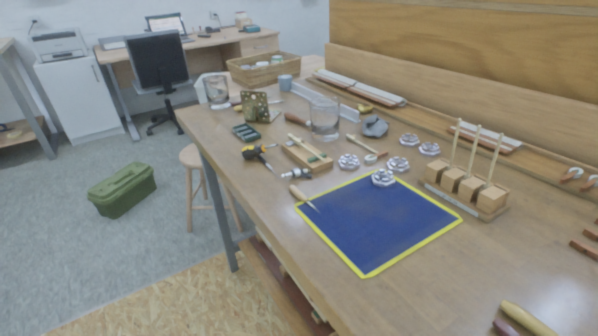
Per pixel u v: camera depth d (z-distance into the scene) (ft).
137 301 4.839
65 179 7.961
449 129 2.775
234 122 3.377
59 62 8.508
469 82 2.852
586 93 2.274
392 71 3.578
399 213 2.003
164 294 4.917
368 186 2.263
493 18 2.633
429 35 3.184
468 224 1.898
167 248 5.743
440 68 3.199
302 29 13.474
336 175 2.419
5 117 9.615
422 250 1.749
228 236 4.798
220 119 3.468
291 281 4.203
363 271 1.644
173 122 10.644
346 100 3.731
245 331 4.338
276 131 3.132
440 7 2.991
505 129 2.715
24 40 9.096
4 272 5.485
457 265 1.651
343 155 2.665
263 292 4.845
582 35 2.189
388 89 3.719
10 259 5.738
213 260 5.441
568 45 2.272
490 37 2.701
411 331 1.372
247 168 2.578
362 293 1.544
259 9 12.177
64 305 4.854
